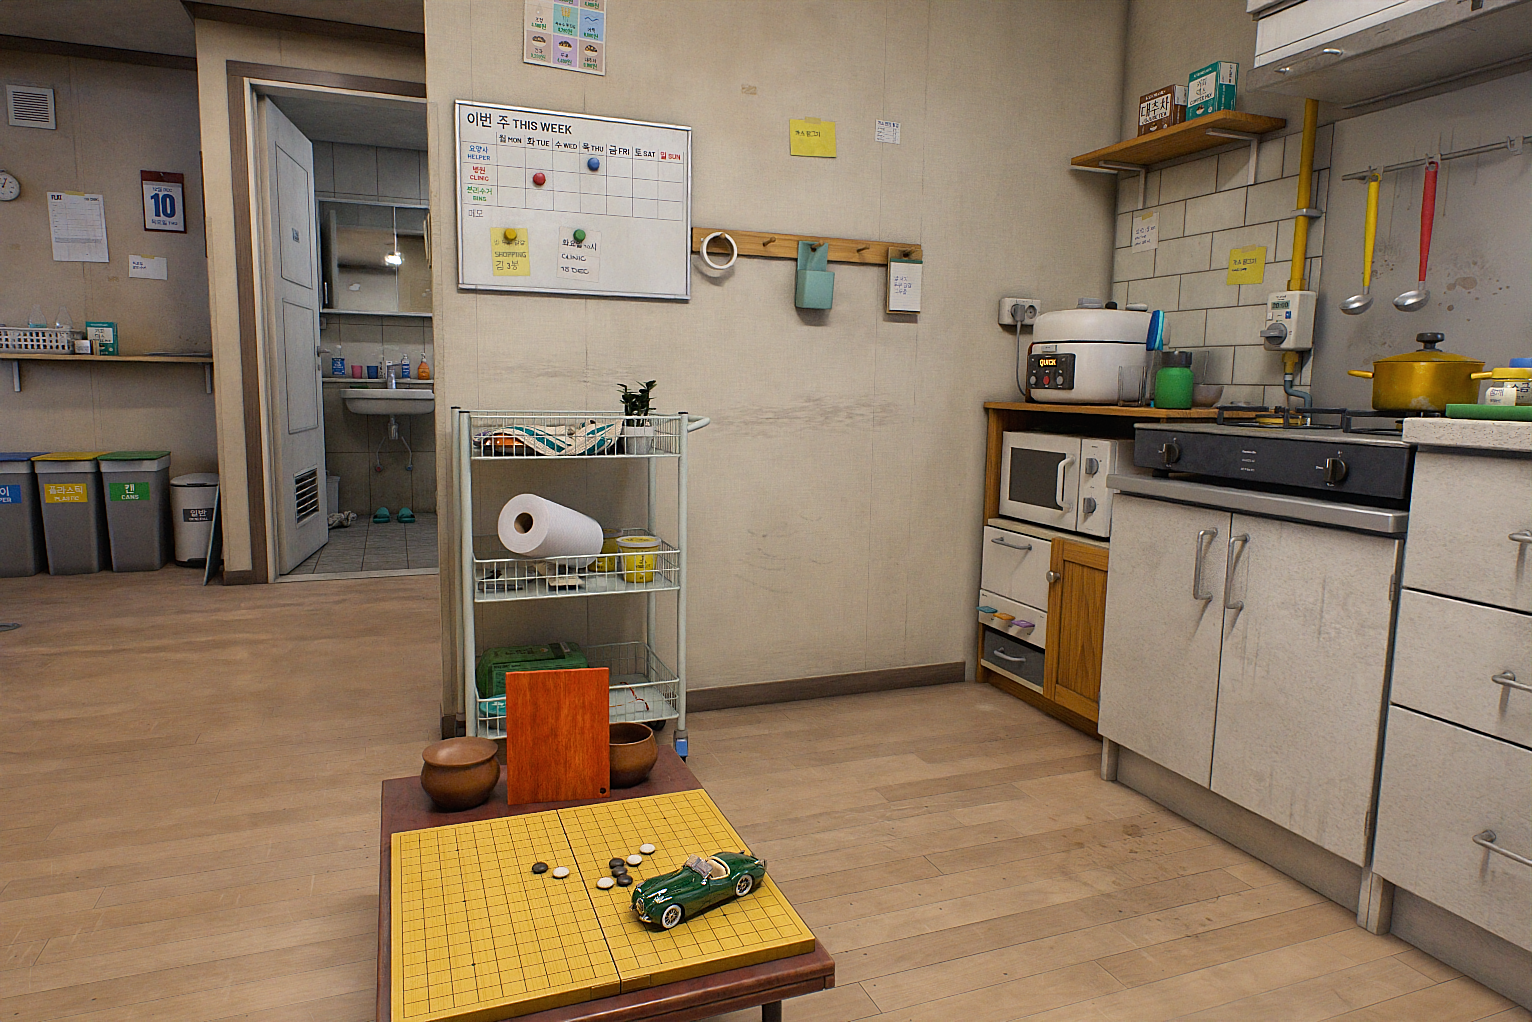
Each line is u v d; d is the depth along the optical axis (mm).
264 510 3975
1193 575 1867
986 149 2661
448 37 2133
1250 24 2383
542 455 1994
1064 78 2723
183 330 4439
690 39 2328
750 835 1863
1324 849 1673
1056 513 2533
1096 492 2386
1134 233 2761
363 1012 1327
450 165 2168
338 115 5209
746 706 2601
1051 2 2677
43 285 4225
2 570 4026
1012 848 1829
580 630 2413
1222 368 2485
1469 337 1913
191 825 1865
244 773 2111
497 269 2219
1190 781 1954
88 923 1529
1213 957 1490
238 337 3868
